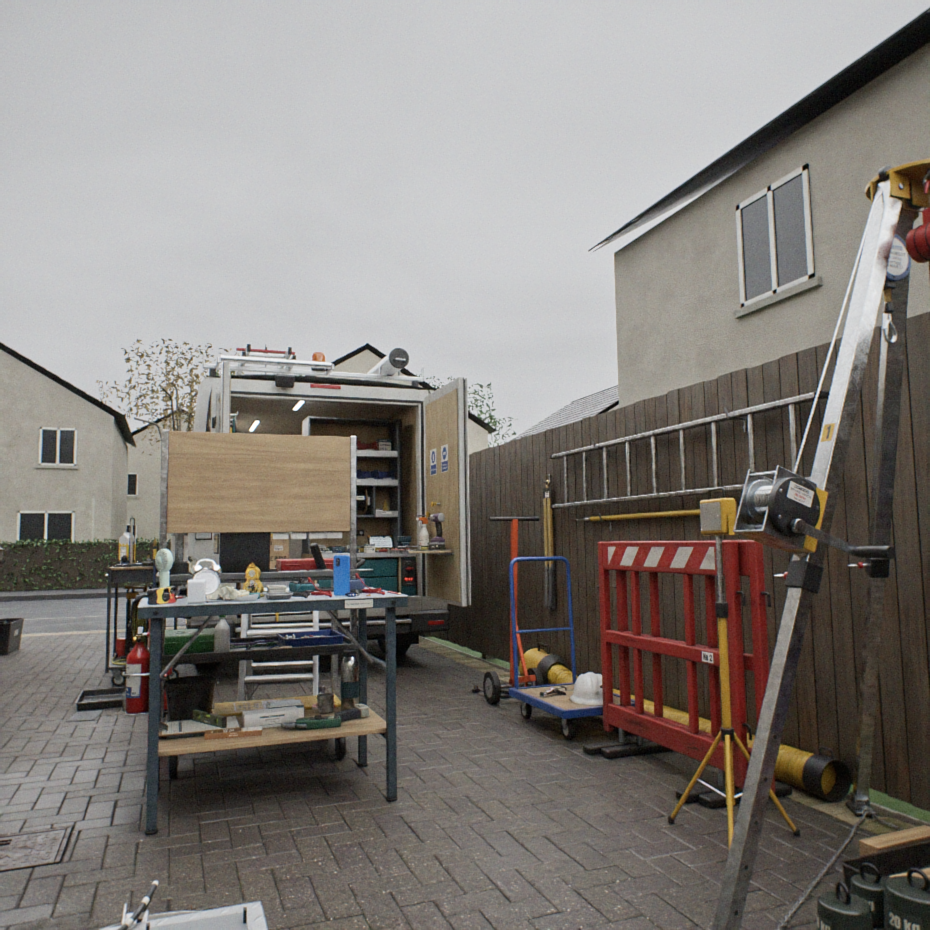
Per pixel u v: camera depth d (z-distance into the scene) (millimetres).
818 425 3155
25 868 2440
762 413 3460
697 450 3884
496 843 2570
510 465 6061
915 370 2747
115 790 3185
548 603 5397
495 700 4688
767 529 1828
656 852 2472
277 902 2168
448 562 5490
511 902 2154
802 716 3207
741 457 3581
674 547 3305
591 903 2139
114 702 4813
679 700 3986
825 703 3097
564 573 5187
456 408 5389
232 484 3523
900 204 2128
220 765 3521
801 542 1862
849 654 2991
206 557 5532
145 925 1038
